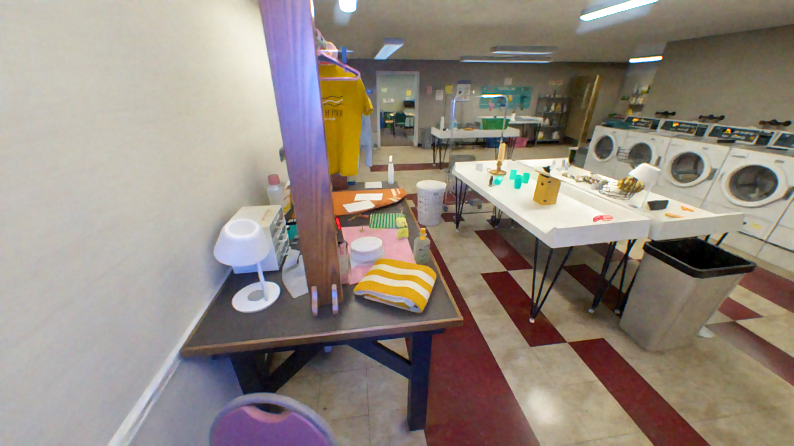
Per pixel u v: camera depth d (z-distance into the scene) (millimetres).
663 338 1967
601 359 1979
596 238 1904
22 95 581
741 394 1755
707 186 3556
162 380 893
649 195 2593
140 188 880
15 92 569
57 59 654
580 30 3780
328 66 1706
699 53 4311
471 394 1753
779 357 1995
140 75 908
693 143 3676
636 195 2593
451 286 2700
